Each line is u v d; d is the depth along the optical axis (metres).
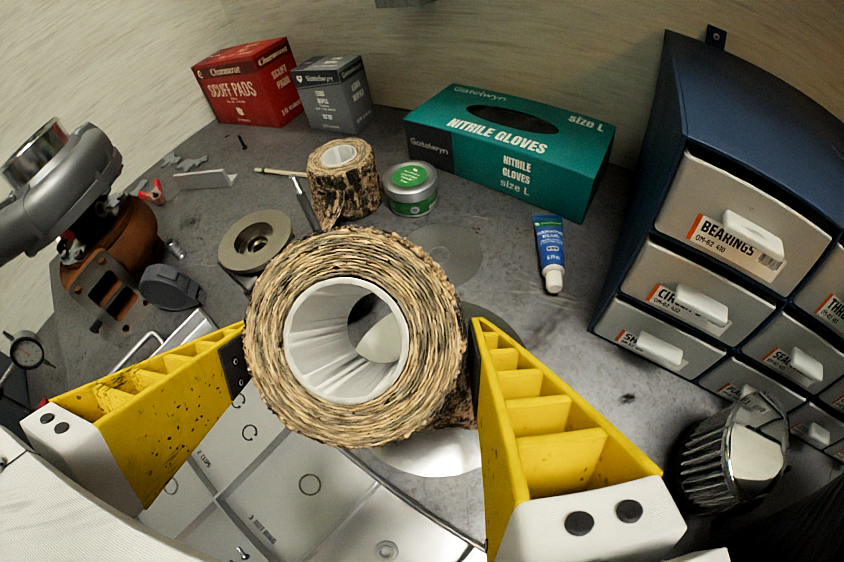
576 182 0.294
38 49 0.401
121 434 0.061
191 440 0.086
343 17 0.506
